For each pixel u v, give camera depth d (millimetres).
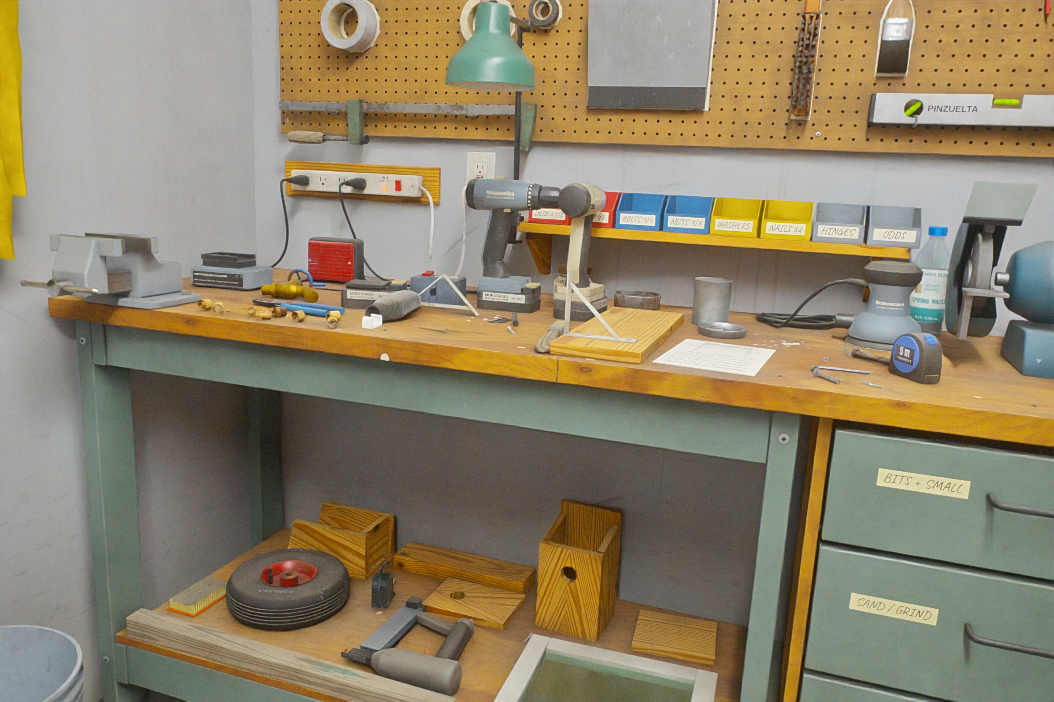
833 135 1593
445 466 2054
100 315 1497
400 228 1971
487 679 1600
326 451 2167
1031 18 1451
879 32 1533
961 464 1064
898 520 1103
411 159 1928
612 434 1246
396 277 2000
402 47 1855
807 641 1184
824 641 1169
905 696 1148
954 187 1563
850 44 1553
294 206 2058
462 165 1888
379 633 1679
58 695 1241
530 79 1320
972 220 1239
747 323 1596
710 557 1866
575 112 1752
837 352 1353
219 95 1930
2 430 1500
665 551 1900
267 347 1429
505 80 1285
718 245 1580
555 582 1758
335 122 1947
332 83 1930
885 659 1144
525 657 1630
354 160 1978
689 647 1713
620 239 1797
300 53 1944
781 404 1118
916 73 1526
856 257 1644
